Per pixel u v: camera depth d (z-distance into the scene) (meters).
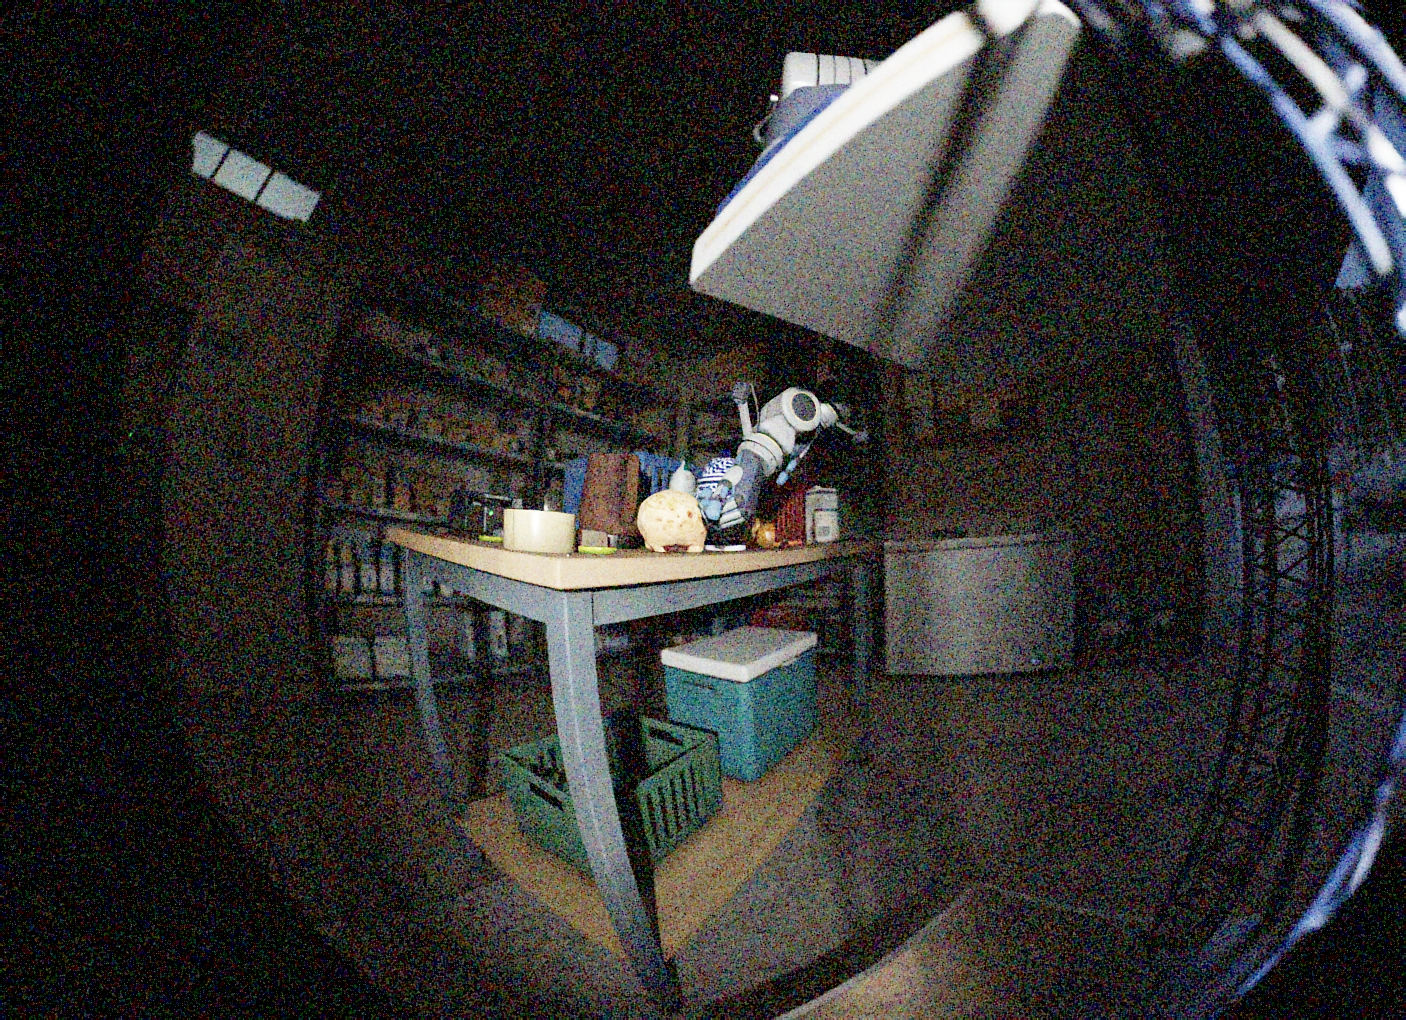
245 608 0.429
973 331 0.421
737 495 0.518
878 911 0.544
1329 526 0.218
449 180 1.422
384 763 0.624
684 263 2.574
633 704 1.790
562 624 0.371
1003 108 0.162
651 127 1.488
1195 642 1.649
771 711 1.058
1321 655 0.190
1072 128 0.164
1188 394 1.895
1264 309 0.209
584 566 0.376
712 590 0.634
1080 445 2.713
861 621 1.428
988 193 0.228
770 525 0.889
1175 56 0.069
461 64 0.828
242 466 0.527
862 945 0.436
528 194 1.720
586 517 0.697
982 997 0.184
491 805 0.557
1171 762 0.812
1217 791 0.231
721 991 0.289
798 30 1.082
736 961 0.381
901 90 0.162
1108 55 0.107
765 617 2.858
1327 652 0.188
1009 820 0.822
